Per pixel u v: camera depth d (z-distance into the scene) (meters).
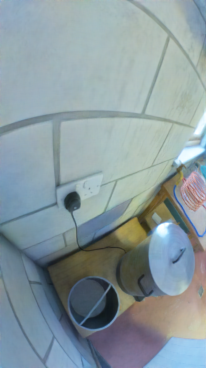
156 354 0.564
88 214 0.522
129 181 0.530
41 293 0.416
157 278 0.398
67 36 0.091
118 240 0.968
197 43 0.141
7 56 0.065
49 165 0.238
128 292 0.659
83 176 0.328
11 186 0.205
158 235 0.519
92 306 0.610
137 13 0.082
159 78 0.219
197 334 0.622
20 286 0.249
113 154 0.337
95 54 0.131
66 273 0.722
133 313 0.965
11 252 0.299
